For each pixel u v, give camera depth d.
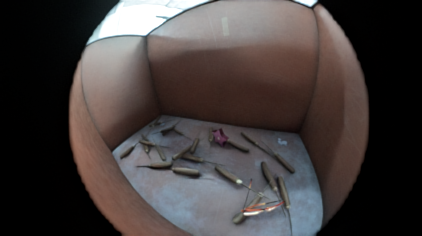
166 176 0.286
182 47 0.428
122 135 0.433
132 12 0.895
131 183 0.226
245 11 0.250
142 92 0.560
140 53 0.456
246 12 0.252
